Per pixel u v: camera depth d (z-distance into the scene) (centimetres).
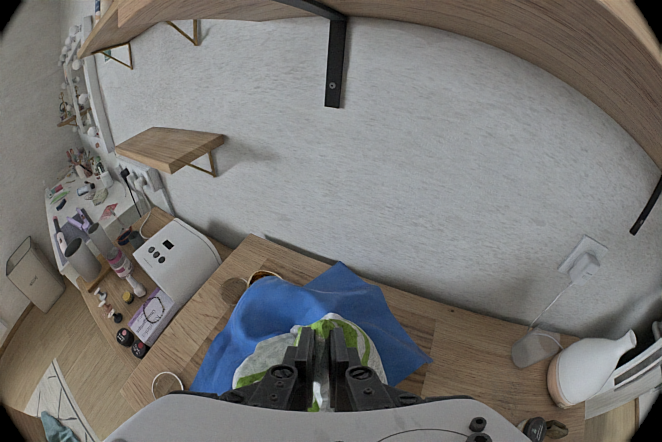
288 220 44.2
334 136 29.7
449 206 28.6
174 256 42.9
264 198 43.3
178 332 29.4
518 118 17.7
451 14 10.3
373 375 7.0
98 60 38.6
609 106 7.5
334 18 18.3
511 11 5.5
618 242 15.0
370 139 27.9
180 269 41.6
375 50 20.6
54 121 70.9
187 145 33.4
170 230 48.7
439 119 22.6
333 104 26.2
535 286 28.4
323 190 36.2
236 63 27.5
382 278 43.4
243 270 41.2
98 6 15.0
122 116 50.2
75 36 28.8
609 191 13.8
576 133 14.1
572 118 13.5
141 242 49.0
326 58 23.2
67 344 63.7
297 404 6.8
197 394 5.6
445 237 31.8
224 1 10.8
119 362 74.0
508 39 10.2
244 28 23.4
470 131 21.7
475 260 31.6
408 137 25.6
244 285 38.7
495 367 26.5
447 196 27.9
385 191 31.7
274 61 25.6
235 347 29.3
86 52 19.7
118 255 41.2
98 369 64.3
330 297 31.4
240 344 29.6
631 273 13.9
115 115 52.2
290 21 21.2
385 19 17.7
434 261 35.4
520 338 29.9
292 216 43.0
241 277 39.9
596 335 24.3
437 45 17.4
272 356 23.9
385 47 19.9
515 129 18.6
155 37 27.9
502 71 15.7
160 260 41.1
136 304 39.9
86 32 28.1
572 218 19.4
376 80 22.9
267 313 31.4
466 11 8.5
